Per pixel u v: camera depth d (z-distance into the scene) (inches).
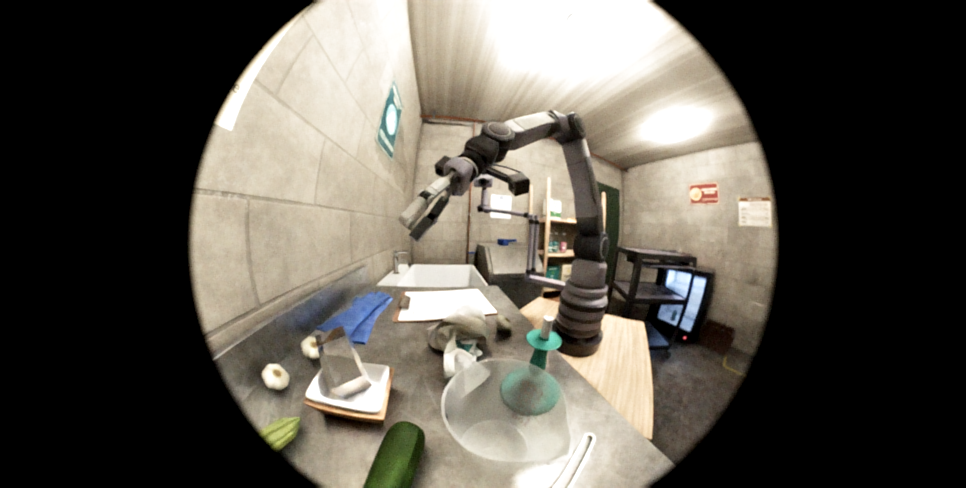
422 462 3.19
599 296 15.70
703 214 38.89
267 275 6.04
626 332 18.18
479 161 8.60
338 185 15.71
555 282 22.17
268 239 6.28
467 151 8.54
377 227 30.44
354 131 16.33
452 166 7.73
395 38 14.93
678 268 30.08
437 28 18.73
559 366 10.12
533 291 55.65
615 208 90.96
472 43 24.36
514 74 35.42
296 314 8.14
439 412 6.33
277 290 6.89
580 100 41.28
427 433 4.85
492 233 73.04
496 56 28.80
